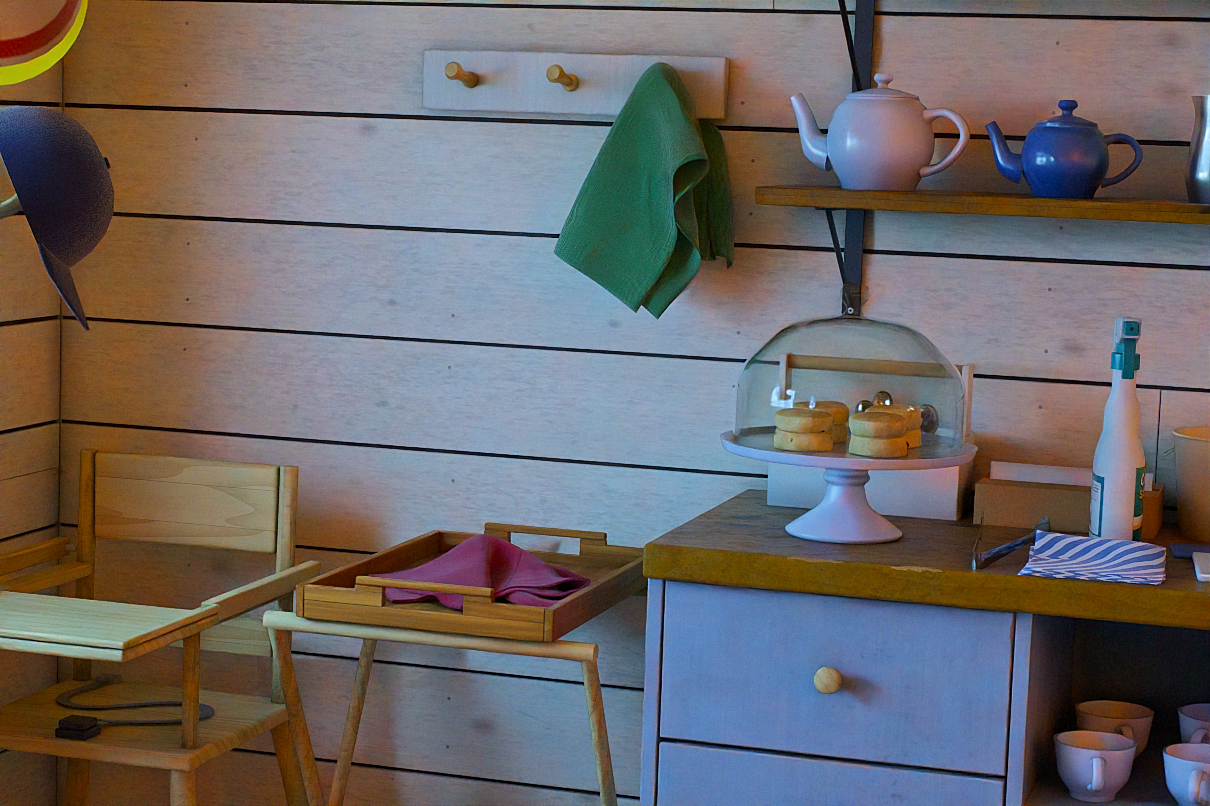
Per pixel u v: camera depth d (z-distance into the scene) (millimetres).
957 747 2655
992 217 3038
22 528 3392
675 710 2750
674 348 3181
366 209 3294
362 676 3188
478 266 3253
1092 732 2730
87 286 3435
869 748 2685
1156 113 2965
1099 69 2980
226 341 3378
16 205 2516
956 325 3065
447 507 3302
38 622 2823
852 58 2999
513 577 2949
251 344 3367
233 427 3388
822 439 2756
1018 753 2635
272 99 3320
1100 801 2671
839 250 2991
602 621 3250
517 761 3307
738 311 3150
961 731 2652
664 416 3195
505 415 3263
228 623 3250
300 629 2844
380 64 3267
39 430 3418
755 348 3148
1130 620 2560
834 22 3074
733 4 3111
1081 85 2989
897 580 2631
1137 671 3027
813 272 3114
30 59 2385
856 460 2663
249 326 3365
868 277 3093
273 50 3312
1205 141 2798
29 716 3115
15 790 3423
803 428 2746
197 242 3376
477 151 3237
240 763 3437
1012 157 2882
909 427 2812
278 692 3227
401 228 3288
